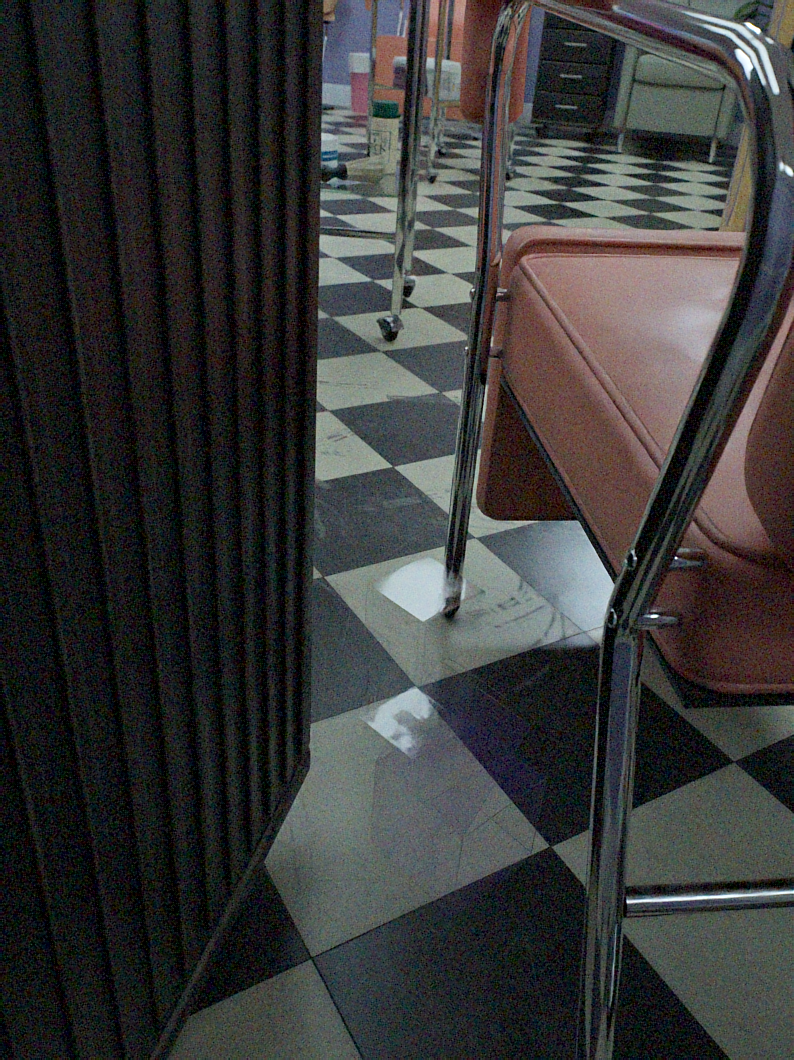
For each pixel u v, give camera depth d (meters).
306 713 0.729
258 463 0.529
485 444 1.051
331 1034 0.651
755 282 0.372
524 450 1.043
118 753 0.424
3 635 0.312
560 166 4.125
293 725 0.713
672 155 4.653
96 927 0.437
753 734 0.950
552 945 0.724
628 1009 0.682
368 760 0.883
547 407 0.772
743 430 0.586
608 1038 0.578
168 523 0.429
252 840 0.651
